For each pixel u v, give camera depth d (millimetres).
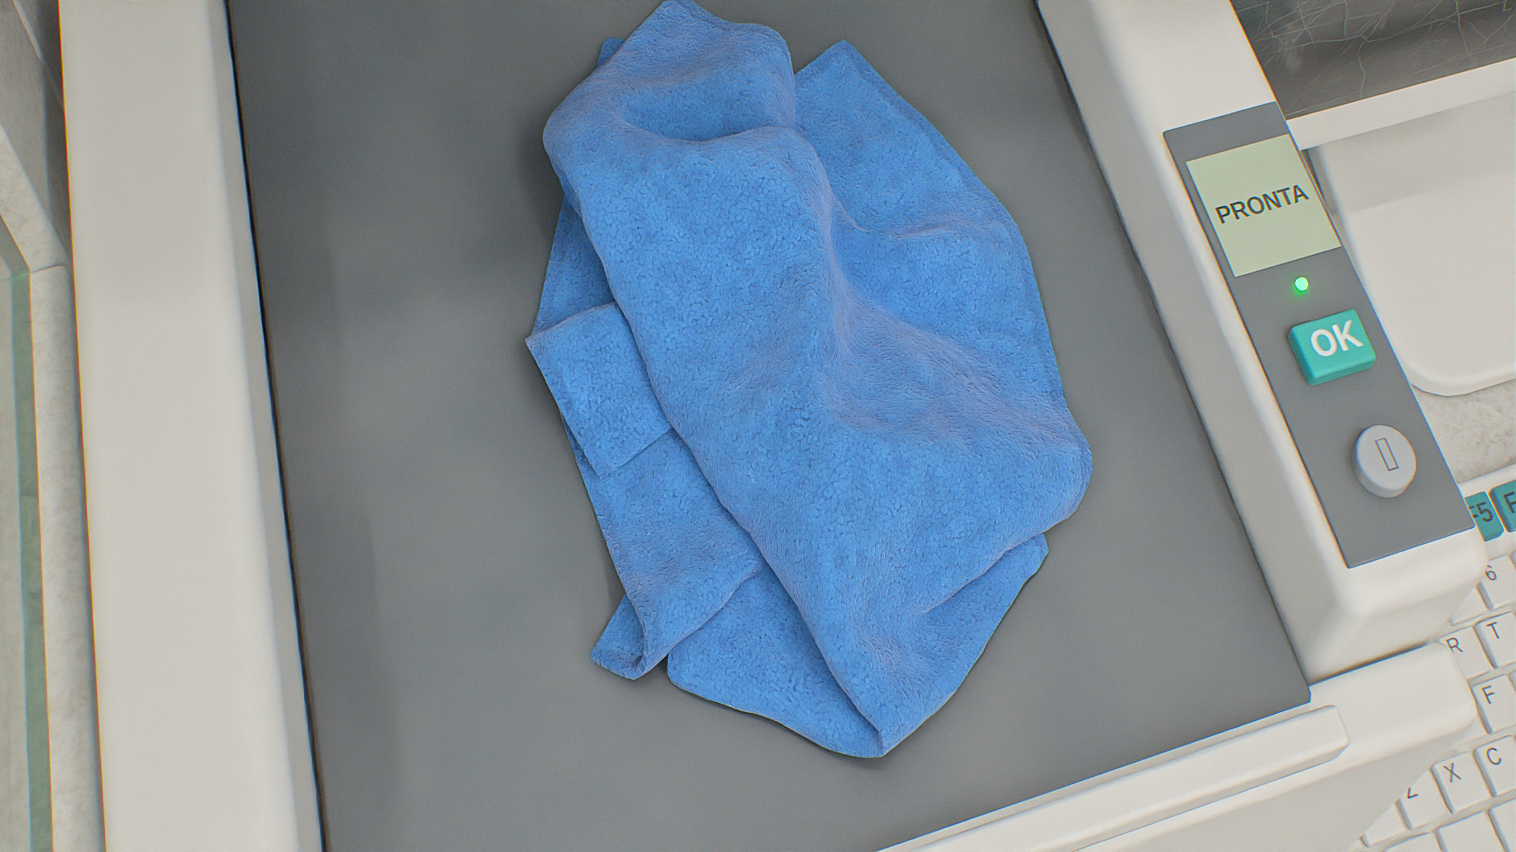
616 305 425
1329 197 701
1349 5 547
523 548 413
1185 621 410
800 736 393
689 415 405
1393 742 398
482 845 379
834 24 494
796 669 391
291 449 424
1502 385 671
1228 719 398
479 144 470
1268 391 407
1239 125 441
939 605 399
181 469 386
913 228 456
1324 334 406
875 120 475
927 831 383
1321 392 404
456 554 412
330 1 492
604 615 405
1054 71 488
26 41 496
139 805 350
